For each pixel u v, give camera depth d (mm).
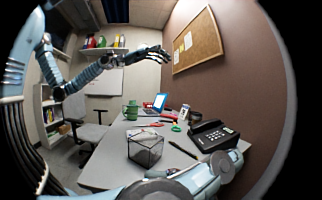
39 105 662
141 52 350
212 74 569
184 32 879
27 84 459
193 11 618
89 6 758
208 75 613
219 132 321
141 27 1772
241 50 288
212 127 387
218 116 511
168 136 420
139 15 1370
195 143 330
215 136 303
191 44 778
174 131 479
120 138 367
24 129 95
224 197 223
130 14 1321
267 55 125
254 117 247
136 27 1752
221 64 471
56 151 781
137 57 383
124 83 1868
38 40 107
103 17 1286
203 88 680
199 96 732
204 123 389
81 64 1635
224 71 454
